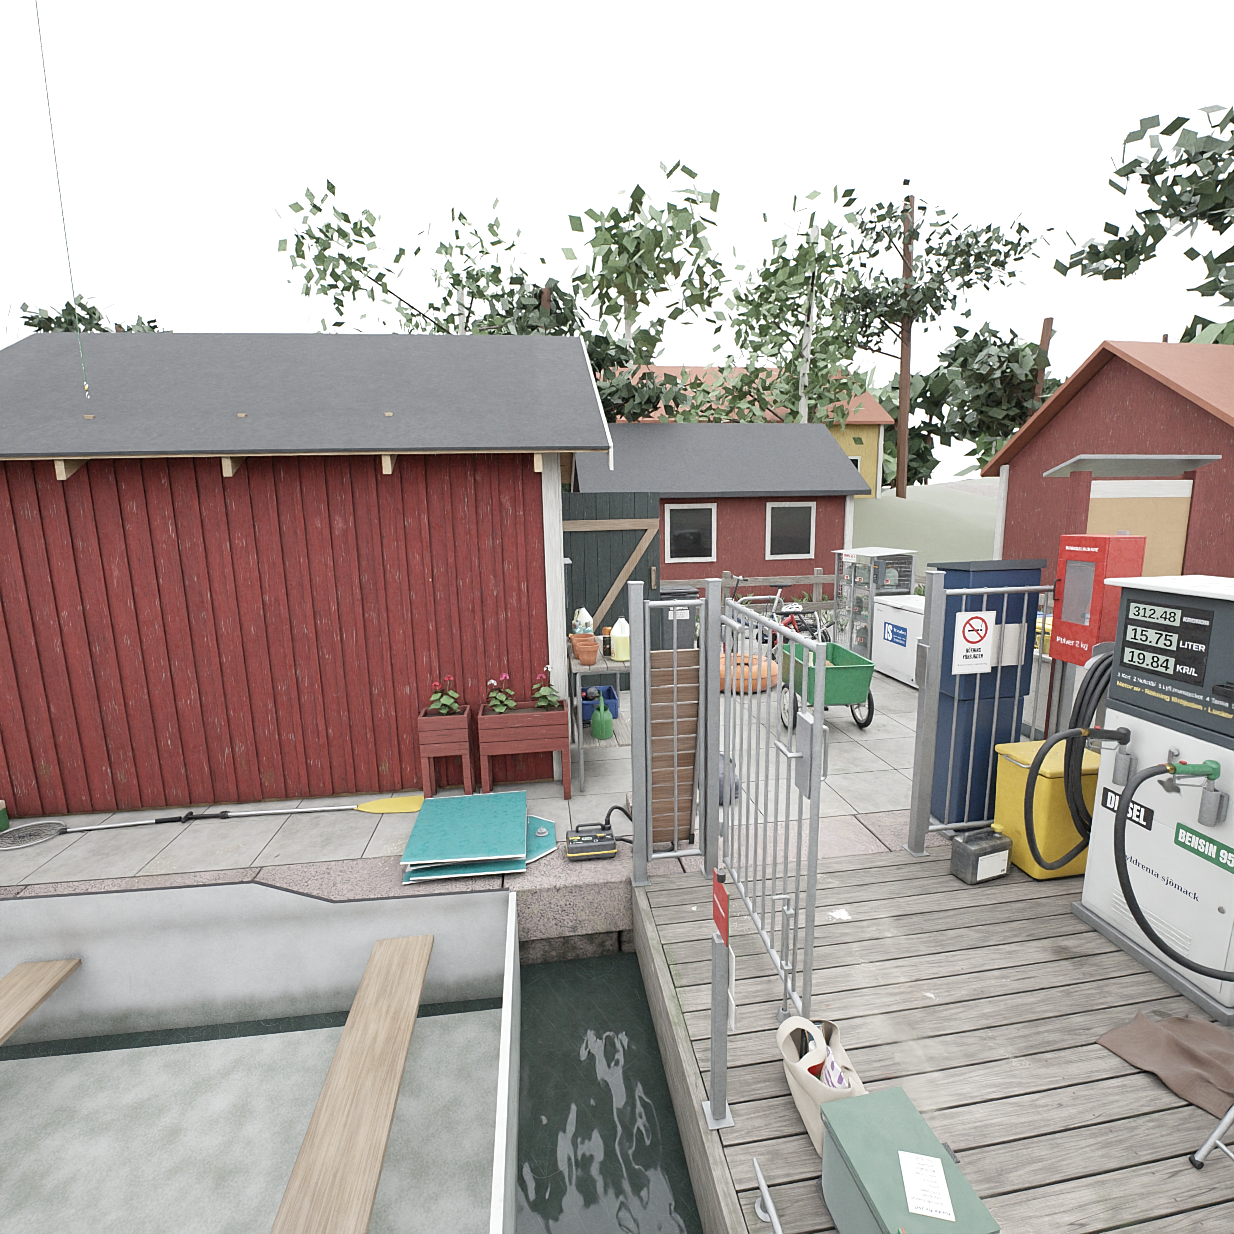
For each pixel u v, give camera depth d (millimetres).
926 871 3092
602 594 6061
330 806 3862
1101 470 3288
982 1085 1924
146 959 2720
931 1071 1987
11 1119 2276
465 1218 1949
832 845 3355
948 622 3333
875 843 3363
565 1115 2326
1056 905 2795
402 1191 2032
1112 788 2541
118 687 3731
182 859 3326
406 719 4021
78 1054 2570
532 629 4036
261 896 2767
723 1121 1829
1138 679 2410
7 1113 2300
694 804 3312
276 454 3388
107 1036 2699
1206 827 2171
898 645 6378
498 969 2908
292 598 3799
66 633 3652
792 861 3216
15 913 2642
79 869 3235
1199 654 2173
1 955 2640
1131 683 2441
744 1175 1680
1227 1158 1667
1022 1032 2117
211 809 3907
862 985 2356
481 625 3973
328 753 3978
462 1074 2473
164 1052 2582
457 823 3415
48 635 3640
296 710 3901
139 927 2711
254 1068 2506
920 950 2535
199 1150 2168
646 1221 1960
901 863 3166
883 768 4334
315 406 3846
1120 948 2504
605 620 6113
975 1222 1318
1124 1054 2004
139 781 3854
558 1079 2479
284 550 3746
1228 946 2104
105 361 4288
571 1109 2350
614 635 4006
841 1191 1503
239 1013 2780
